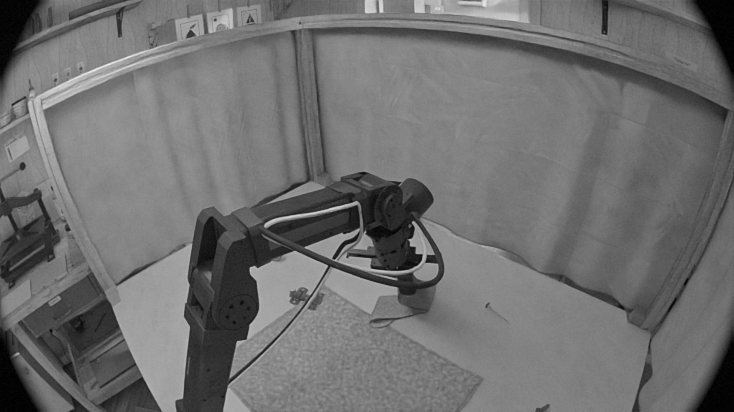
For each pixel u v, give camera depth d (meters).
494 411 0.540
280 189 1.252
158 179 0.882
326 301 0.810
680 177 0.499
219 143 0.999
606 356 0.591
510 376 0.602
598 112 0.589
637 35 0.825
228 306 0.338
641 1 0.615
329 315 0.773
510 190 0.838
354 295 0.830
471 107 0.808
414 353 0.674
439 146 0.935
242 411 0.557
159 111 0.808
